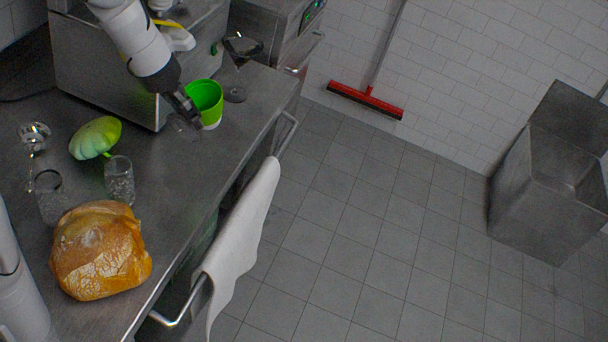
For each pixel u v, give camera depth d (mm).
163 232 886
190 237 896
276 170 1172
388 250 2160
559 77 2163
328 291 1935
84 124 1023
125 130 1041
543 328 2049
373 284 2011
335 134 2632
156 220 900
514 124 2427
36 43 1095
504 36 2140
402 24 2291
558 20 1986
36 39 1088
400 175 2532
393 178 2502
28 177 870
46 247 796
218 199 988
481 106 2432
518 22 2068
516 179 2221
